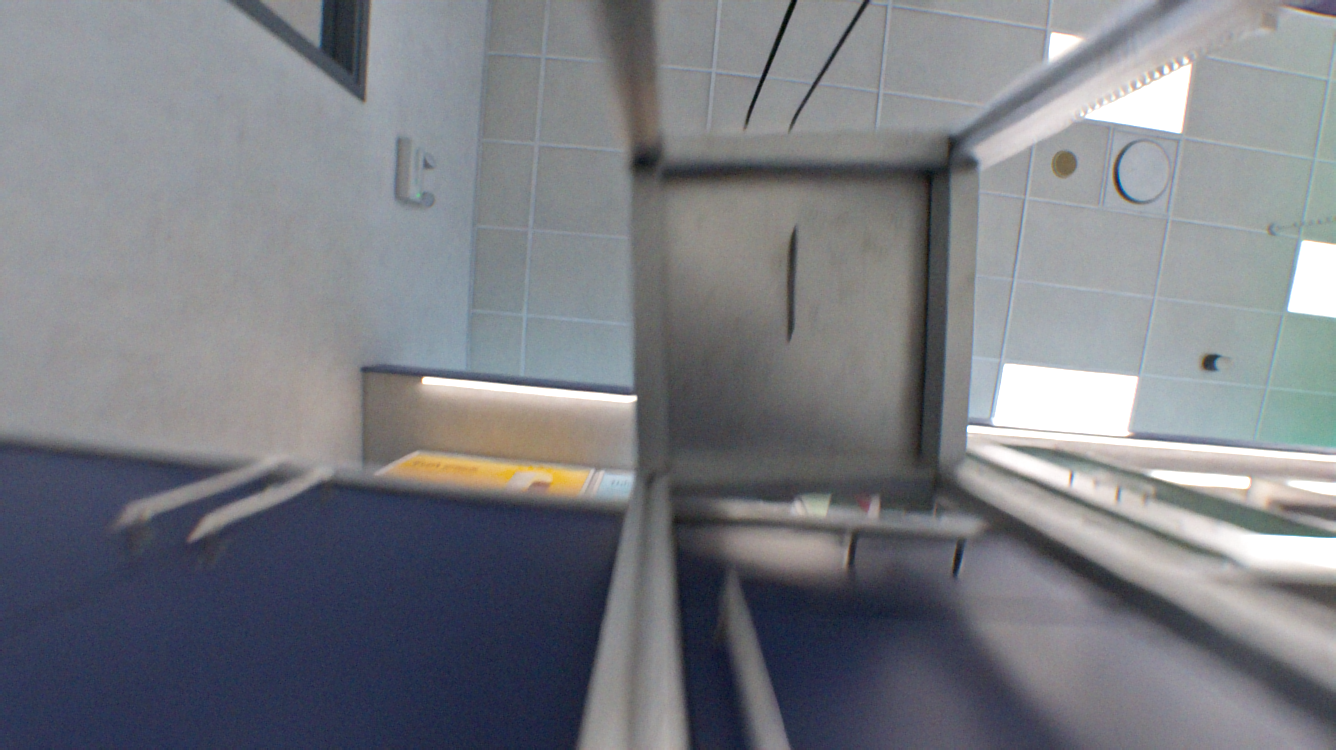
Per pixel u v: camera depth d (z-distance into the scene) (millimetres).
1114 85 281
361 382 1876
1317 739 240
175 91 1027
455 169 2518
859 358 493
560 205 2823
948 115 2749
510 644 285
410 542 399
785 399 499
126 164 945
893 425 502
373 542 391
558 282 2879
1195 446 1909
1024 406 2967
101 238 913
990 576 428
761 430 503
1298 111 2728
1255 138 2752
